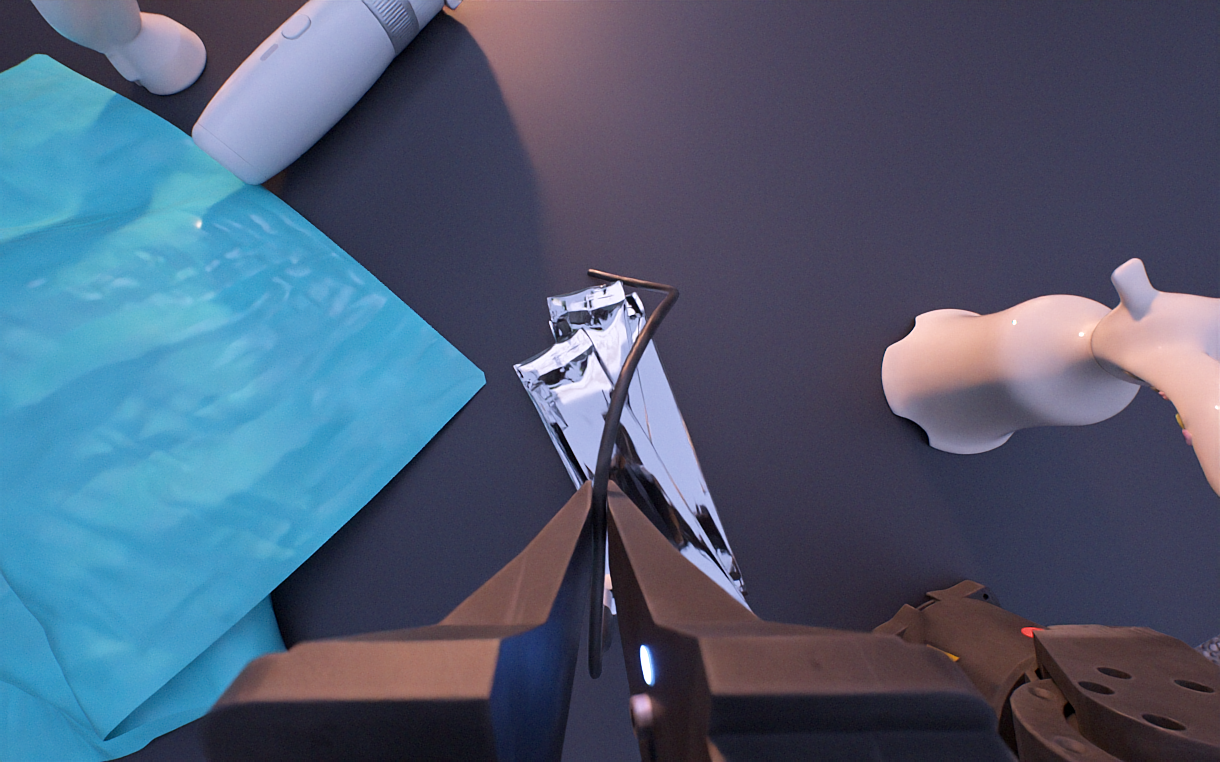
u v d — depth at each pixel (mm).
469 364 222
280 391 202
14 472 163
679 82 244
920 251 226
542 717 67
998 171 231
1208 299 125
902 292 223
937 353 194
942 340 195
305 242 227
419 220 237
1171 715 97
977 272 224
